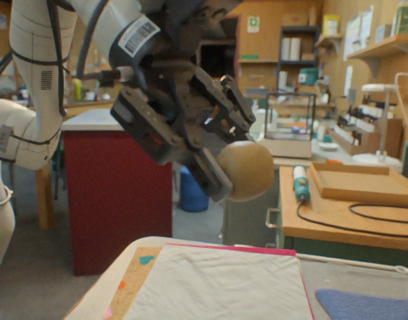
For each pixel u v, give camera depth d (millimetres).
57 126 499
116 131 1627
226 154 240
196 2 220
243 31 4749
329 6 3675
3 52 5320
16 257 1947
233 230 1382
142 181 1711
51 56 399
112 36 263
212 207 2801
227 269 554
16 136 472
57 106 465
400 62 1445
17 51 391
